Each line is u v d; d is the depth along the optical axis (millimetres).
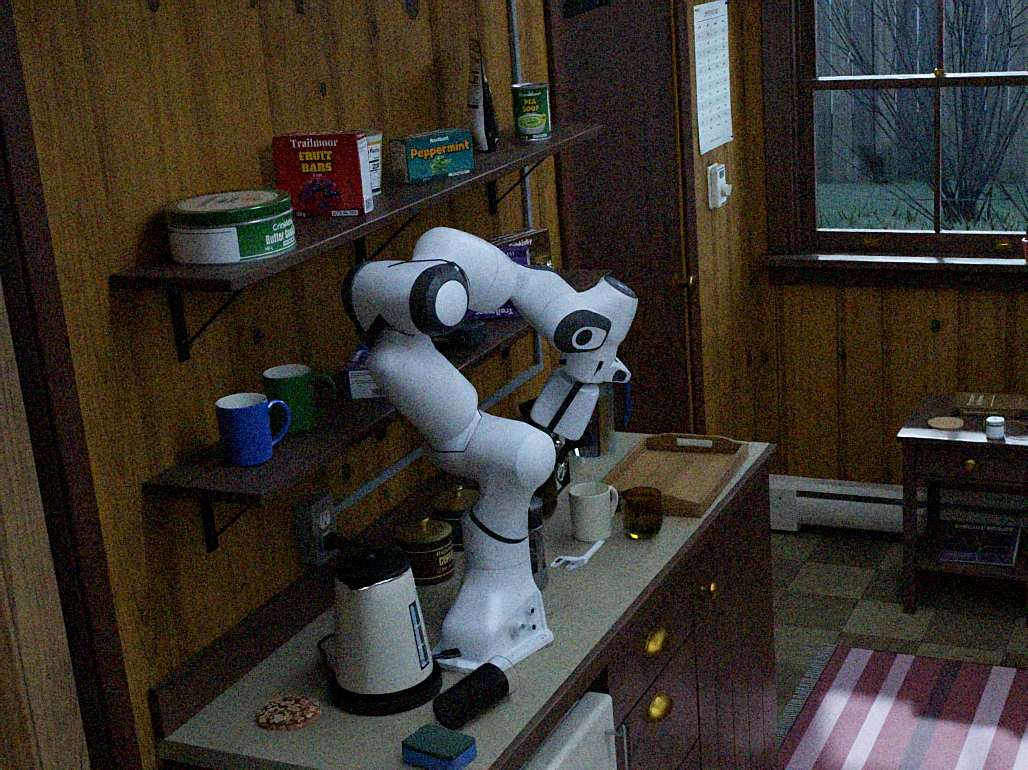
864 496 5160
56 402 2180
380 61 2928
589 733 2590
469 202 3285
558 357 3748
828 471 5192
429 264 2367
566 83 3651
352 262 2887
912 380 4974
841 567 4986
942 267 4747
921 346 4927
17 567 910
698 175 4574
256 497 2287
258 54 2577
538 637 2648
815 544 5172
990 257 4753
